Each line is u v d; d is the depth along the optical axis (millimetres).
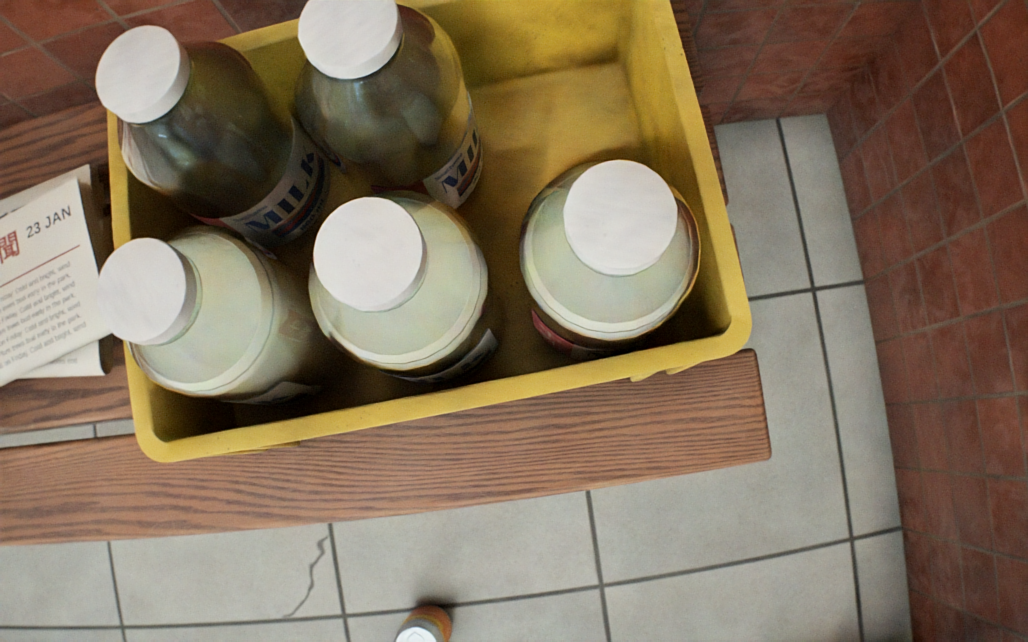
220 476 519
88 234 483
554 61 524
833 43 758
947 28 636
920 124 726
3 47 517
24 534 515
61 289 477
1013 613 637
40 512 517
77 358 491
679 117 412
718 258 399
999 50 563
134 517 516
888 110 791
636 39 477
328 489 516
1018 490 625
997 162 601
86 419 527
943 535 782
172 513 516
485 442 518
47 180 552
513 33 474
